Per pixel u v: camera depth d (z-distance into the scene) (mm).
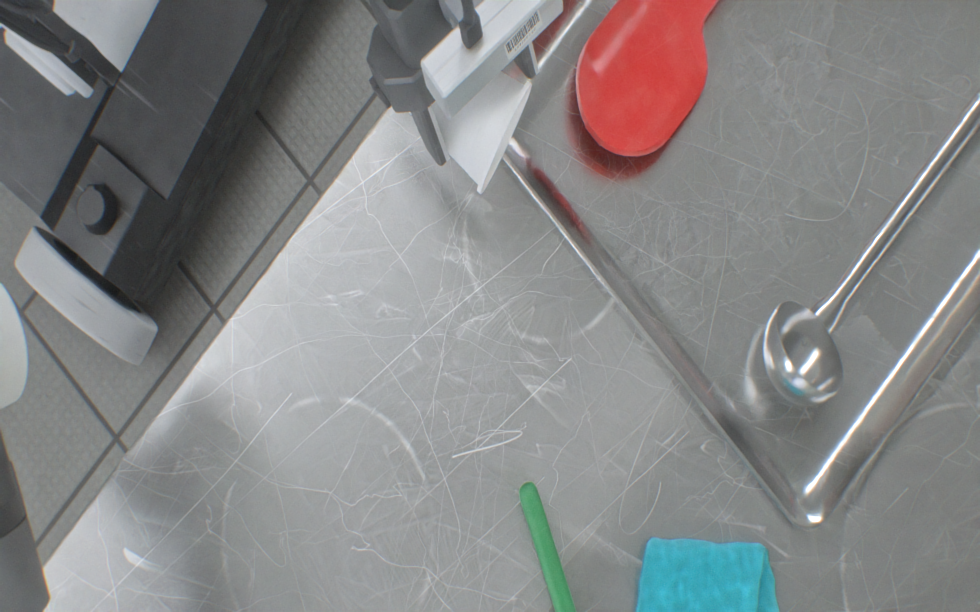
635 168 1017
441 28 846
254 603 1001
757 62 1022
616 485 1005
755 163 1017
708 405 993
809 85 1020
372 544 1004
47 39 1291
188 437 1009
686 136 1018
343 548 1003
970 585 1000
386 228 1018
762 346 1009
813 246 1013
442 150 917
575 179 1017
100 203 1676
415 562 1003
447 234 1017
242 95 1776
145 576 1003
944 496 1004
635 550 1003
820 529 1003
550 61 1022
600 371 1011
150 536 1005
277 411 1010
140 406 1910
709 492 1005
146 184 1735
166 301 1919
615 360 1011
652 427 1008
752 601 972
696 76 1007
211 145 1754
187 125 1740
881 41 1022
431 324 1013
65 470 1905
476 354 1012
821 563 1002
